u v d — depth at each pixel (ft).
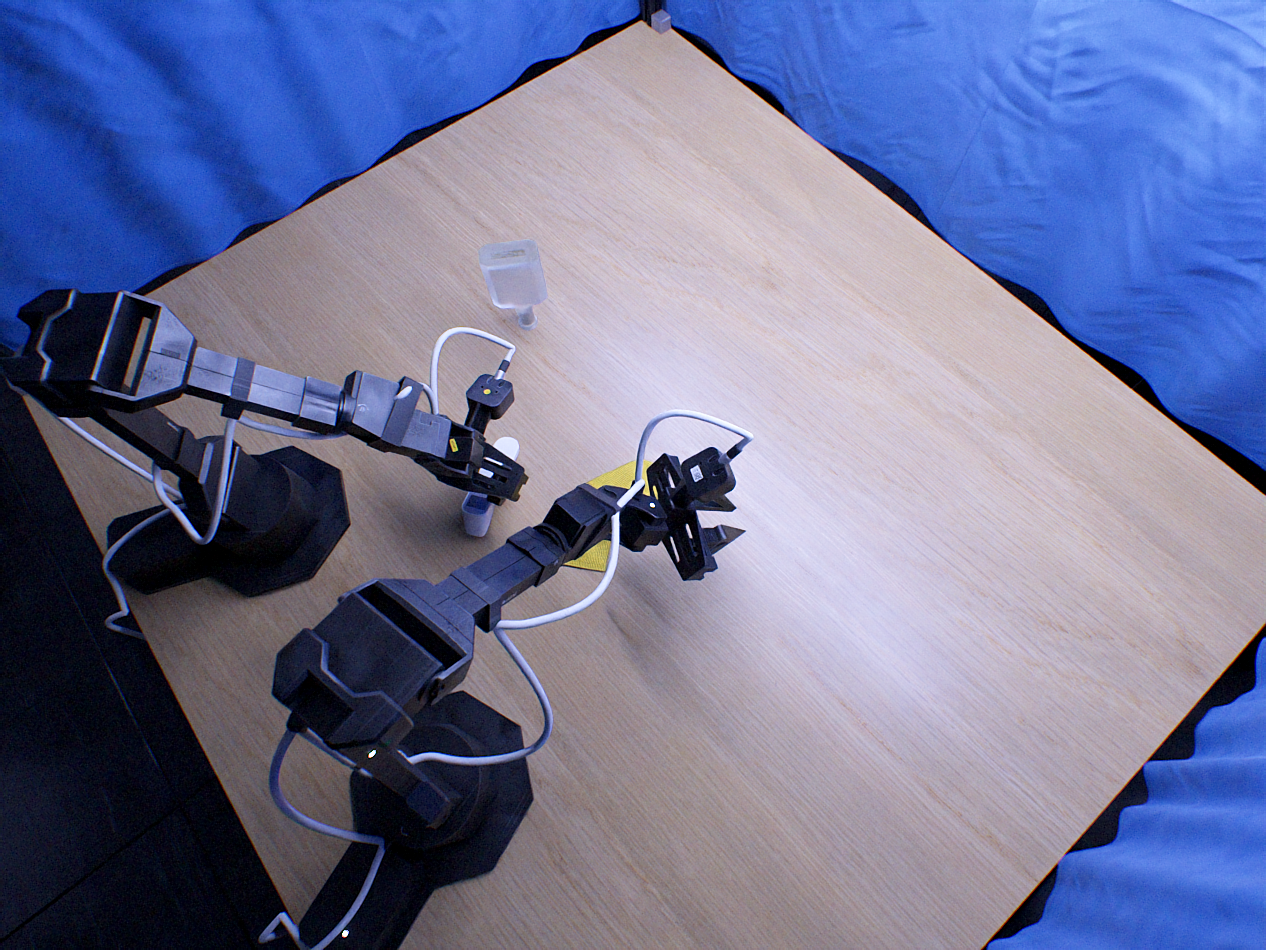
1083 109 2.926
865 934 2.609
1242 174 2.624
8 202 3.172
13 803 4.982
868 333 3.671
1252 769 2.280
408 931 2.620
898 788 2.806
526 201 4.070
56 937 4.647
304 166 3.980
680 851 2.729
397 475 3.388
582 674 3.003
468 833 2.646
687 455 3.407
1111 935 2.214
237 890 4.747
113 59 3.057
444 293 3.816
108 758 5.096
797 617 3.086
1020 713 2.912
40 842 4.879
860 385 3.547
